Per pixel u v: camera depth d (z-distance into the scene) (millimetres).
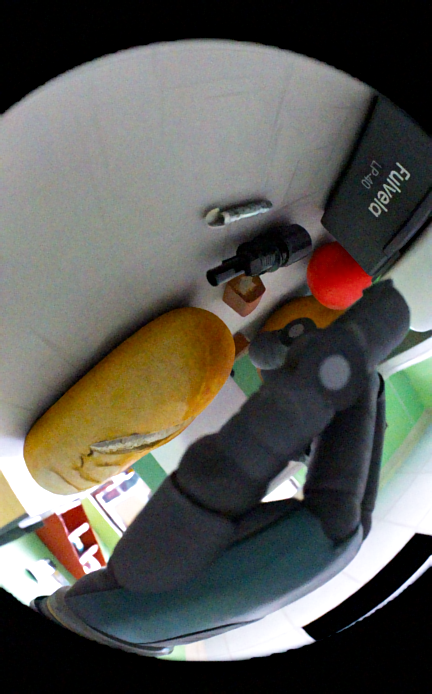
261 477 62
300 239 141
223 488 61
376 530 1953
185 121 56
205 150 70
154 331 140
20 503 1058
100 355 142
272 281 241
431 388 2704
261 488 63
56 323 95
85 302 98
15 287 67
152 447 147
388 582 1063
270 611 58
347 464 62
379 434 82
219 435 68
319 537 52
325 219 162
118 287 105
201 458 64
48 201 53
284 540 54
